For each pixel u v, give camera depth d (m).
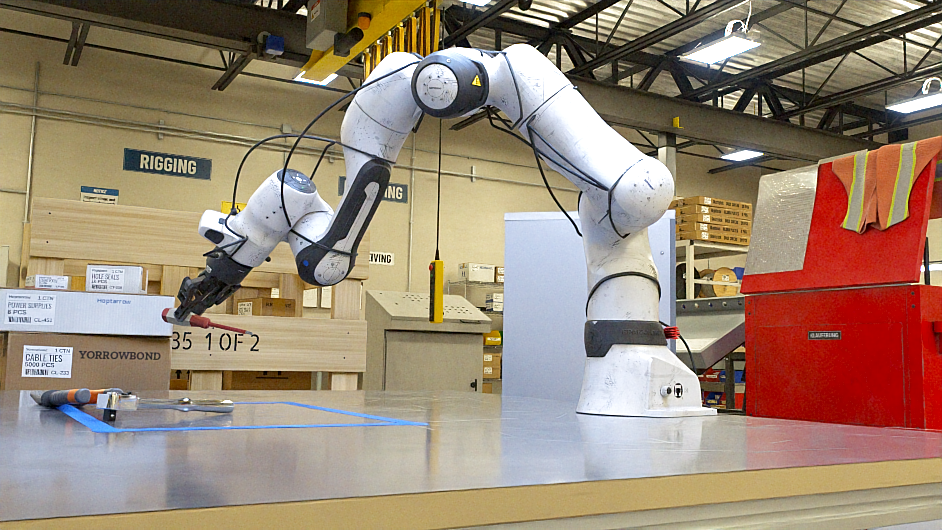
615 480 0.584
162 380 2.107
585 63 8.380
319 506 0.474
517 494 0.541
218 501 0.460
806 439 0.932
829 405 3.217
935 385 2.939
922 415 2.897
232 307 3.286
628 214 1.255
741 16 8.468
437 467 0.623
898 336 2.995
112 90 8.901
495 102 1.355
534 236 2.313
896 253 3.026
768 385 3.473
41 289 1.984
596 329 1.306
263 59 6.935
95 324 2.025
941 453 0.811
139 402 0.999
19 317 1.958
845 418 3.154
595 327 1.308
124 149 8.905
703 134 9.358
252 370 2.618
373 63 6.648
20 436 0.775
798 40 9.083
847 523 0.719
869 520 0.734
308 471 0.586
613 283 1.301
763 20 8.609
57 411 1.095
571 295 2.272
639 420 1.175
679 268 6.492
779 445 0.855
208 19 6.858
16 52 8.491
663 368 1.294
